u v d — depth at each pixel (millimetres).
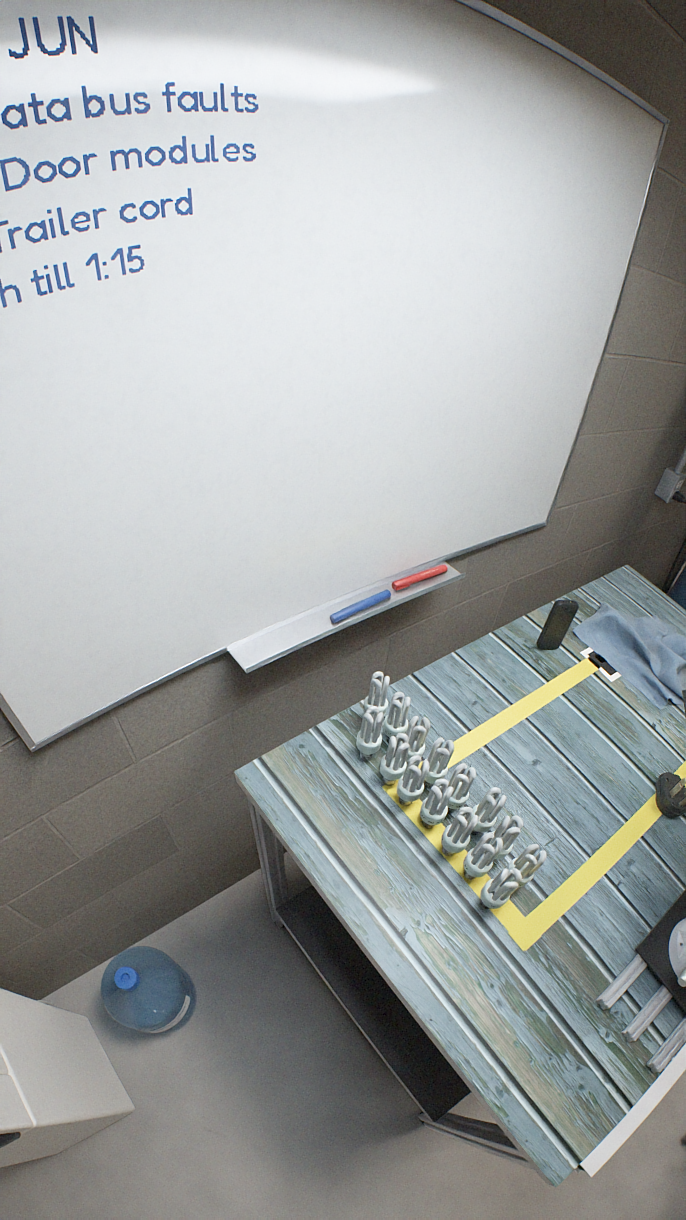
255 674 969
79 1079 1100
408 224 398
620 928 751
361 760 892
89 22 117
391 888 782
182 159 251
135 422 473
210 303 400
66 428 434
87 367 393
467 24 178
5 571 518
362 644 1096
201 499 605
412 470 759
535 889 783
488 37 192
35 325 329
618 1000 695
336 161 302
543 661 1024
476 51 206
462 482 842
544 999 700
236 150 261
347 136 278
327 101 237
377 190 346
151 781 1026
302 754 895
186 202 292
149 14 125
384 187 345
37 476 457
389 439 683
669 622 1124
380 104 250
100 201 257
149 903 1434
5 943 1126
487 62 218
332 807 847
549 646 1030
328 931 1393
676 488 1245
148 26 133
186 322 407
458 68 222
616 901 773
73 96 163
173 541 632
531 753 908
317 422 599
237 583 755
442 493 840
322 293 444
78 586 598
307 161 294
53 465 458
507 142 316
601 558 1450
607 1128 604
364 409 617
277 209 334
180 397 477
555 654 1037
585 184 389
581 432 906
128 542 593
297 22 159
